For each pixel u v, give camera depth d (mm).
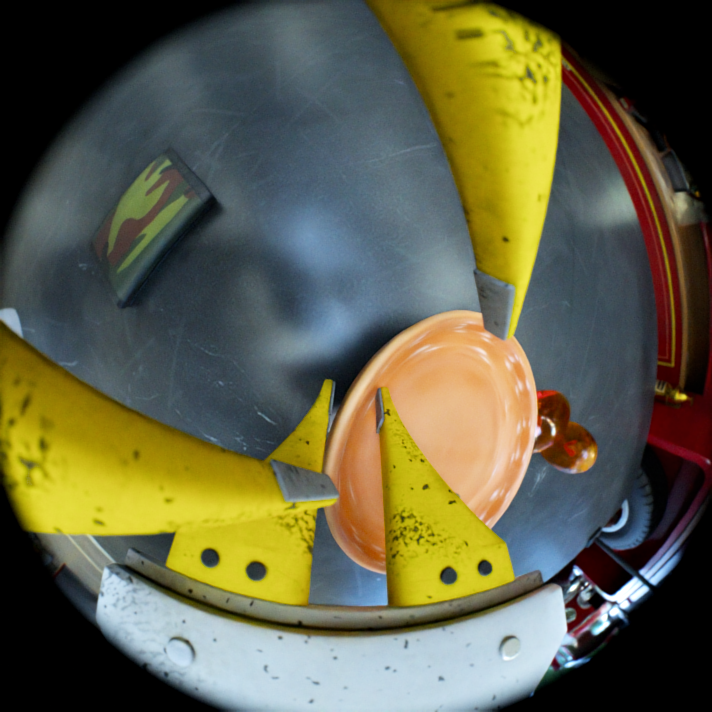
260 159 139
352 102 137
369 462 109
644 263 221
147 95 89
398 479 62
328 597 221
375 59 125
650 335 248
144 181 109
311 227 155
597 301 204
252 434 173
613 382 233
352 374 176
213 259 149
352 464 105
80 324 131
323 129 140
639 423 286
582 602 1086
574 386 215
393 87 137
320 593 217
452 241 170
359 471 107
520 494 229
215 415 166
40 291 108
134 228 116
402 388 116
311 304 164
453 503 55
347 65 125
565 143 166
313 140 142
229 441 171
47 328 119
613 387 235
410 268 169
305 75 123
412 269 169
